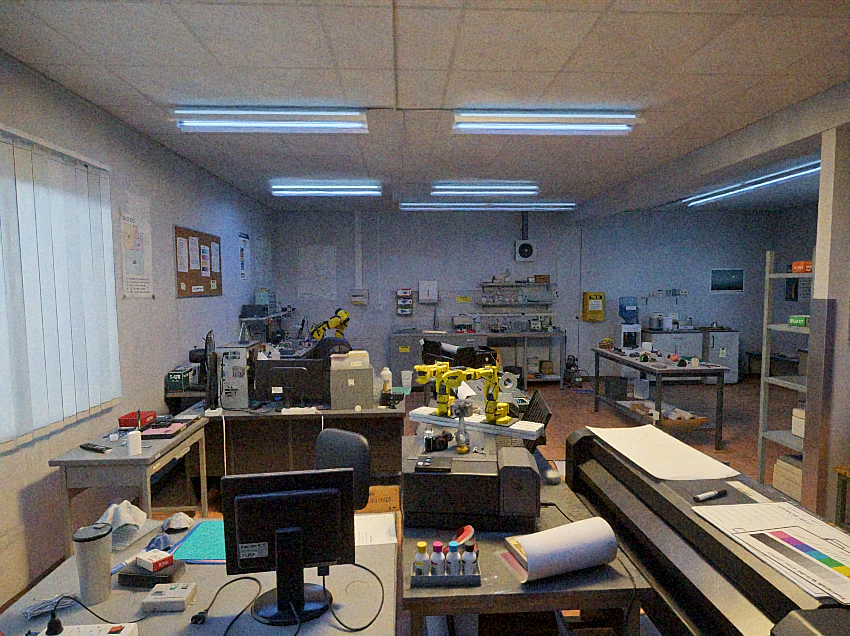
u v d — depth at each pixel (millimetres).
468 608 1408
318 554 1321
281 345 6444
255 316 5986
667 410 5038
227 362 3440
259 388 3435
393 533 1718
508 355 8054
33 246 2510
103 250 3088
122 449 2632
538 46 2416
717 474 1700
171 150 4175
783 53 2511
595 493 1974
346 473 1330
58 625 1187
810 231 7399
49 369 2632
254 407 3447
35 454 2618
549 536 1457
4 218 2346
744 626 1139
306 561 1320
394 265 7847
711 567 1336
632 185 5484
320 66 2618
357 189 5513
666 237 8047
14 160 2387
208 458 3425
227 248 5563
